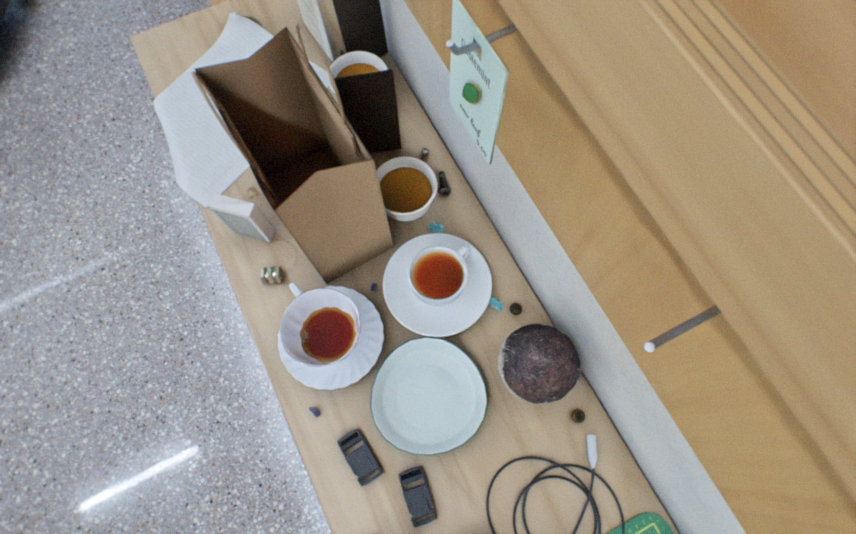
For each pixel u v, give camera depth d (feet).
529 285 2.341
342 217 1.983
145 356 4.878
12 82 5.905
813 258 0.242
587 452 2.104
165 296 5.067
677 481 1.811
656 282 0.988
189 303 5.043
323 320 2.151
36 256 5.214
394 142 2.506
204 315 5.002
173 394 4.763
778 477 0.909
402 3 2.205
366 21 2.488
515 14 0.392
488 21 1.139
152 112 5.759
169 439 4.636
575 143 1.031
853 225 0.227
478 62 0.875
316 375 2.168
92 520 4.427
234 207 2.143
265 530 4.392
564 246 1.319
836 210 0.229
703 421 1.066
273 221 2.447
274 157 2.396
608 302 1.228
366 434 2.133
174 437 4.641
